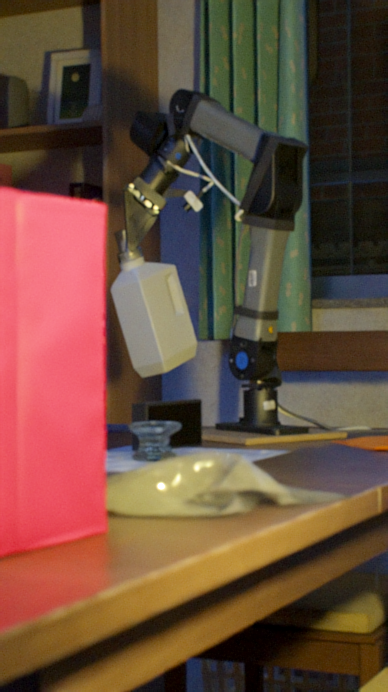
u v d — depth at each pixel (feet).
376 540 5.718
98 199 11.006
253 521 4.065
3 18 12.138
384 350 8.818
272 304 7.156
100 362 3.850
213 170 10.482
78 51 11.393
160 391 11.405
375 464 5.708
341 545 5.288
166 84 11.388
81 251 3.758
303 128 10.410
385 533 5.840
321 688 9.330
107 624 3.002
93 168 11.712
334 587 8.143
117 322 10.701
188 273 11.313
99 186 11.686
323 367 8.990
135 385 10.980
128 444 6.891
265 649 7.643
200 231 10.771
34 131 10.892
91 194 11.402
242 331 7.156
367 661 7.356
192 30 11.266
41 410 3.594
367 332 8.882
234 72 10.392
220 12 10.608
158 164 7.523
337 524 4.476
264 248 7.063
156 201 7.465
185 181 11.315
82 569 3.286
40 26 11.952
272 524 3.997
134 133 7.702
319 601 7.685
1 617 2.745
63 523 3.694
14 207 3.483
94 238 3.817
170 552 3.519
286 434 6.921
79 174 11.780
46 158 11.940
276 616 7.588
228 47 10.714
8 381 3.470
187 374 11.330
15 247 3.496
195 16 11.251
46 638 2.761
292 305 10.319
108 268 10.578
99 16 11.664
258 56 10.302
